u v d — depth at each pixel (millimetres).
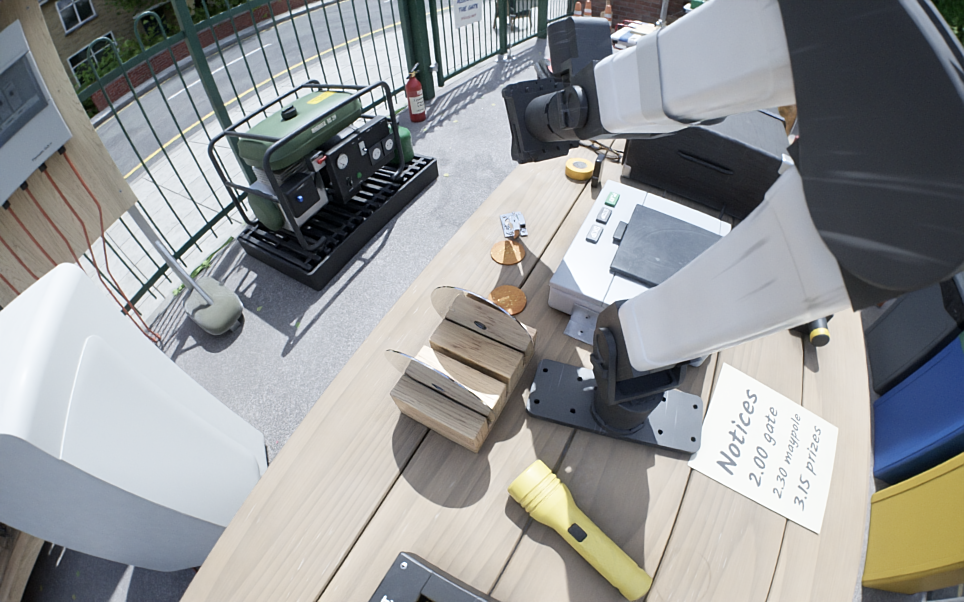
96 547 512
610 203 517
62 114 589
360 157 1475
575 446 379
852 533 276
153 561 686
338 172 1403
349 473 367
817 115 74
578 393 402
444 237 1655
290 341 1356
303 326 1396
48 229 692
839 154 71
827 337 388
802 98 77
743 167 509
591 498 346
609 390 312
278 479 360
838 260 81
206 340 1370
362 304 1449
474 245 558
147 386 590
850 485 311
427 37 2256
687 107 165
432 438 390
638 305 259
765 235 129
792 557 279
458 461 375
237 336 1378
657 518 328
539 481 319
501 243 554
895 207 58
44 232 680
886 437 909
